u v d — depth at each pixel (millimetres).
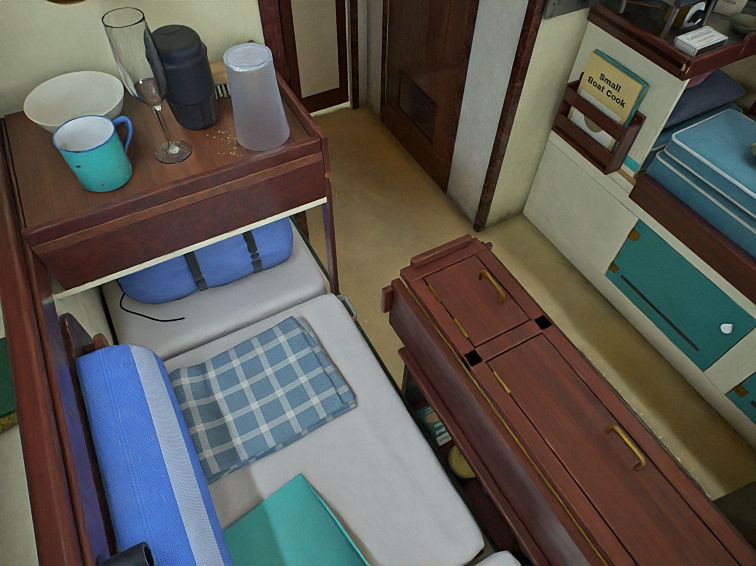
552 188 1816
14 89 859
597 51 1404
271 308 1096
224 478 877
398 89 2103
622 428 762
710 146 1328
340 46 2162
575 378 809
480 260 951
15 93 864
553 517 715
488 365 822
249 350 1000
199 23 927
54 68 865
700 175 1336
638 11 1363
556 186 1794
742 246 1302
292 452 910
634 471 725
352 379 994
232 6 934
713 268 1351
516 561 815
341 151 2227
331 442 921
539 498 732
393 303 979
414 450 912
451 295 899
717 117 1406
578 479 717
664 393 1581
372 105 2379
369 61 2231
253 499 861
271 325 1060
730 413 1507
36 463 514
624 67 1356
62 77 855
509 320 871
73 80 864
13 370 575
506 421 776
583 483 714
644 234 1534
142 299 1023
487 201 1835
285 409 928
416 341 945
